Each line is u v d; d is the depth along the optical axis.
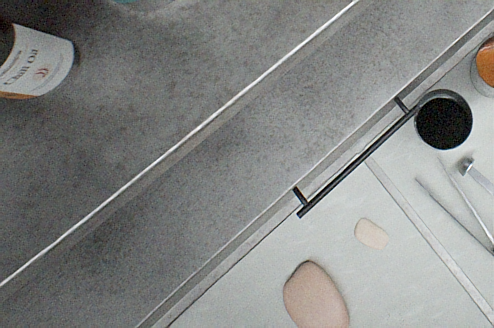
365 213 0.912
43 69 0.357
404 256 0.889
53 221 0.363
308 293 0.850
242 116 0.834
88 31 0.406
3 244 0.361
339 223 0.909
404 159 0.939
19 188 0.371
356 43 0.867
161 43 0.401
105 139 0.379
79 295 0.763
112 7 0.412
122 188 0.368
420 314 0.861
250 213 0.786
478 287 0.870
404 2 0.888
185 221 0.786
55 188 0.370
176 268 0.766
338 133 0.820
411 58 0.856
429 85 0.993
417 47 0.861
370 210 0.914
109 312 0.754
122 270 0.769
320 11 0.406
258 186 0.798
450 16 0.877
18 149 0.379
